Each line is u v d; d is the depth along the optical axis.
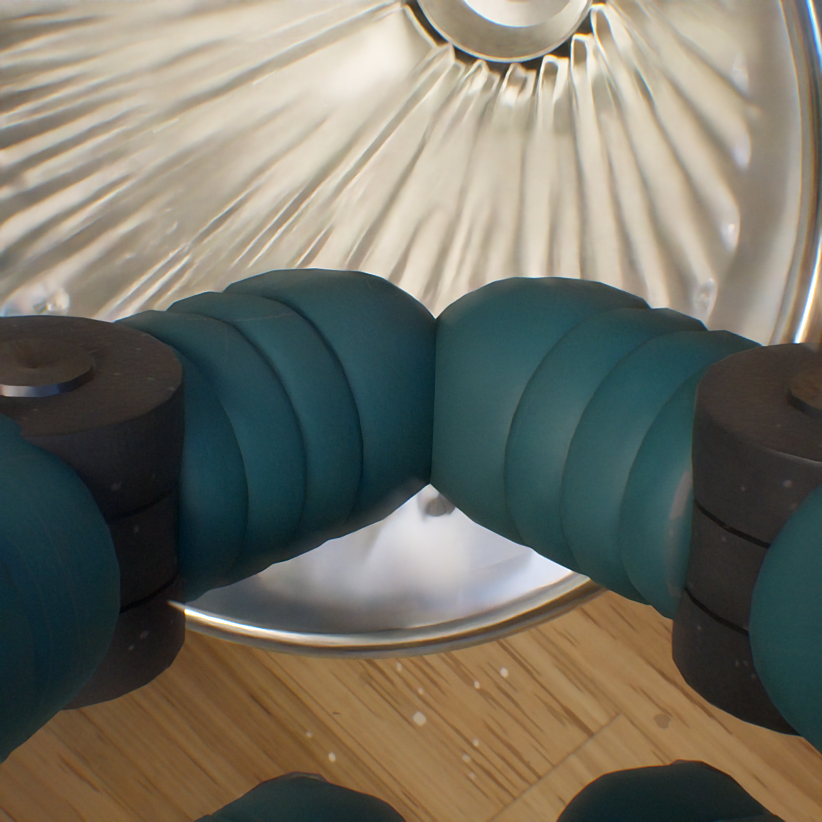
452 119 0.311
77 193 0.283
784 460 0.118
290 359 0.130
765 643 0.117
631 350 0.131
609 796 0.157
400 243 0.298
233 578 0.132
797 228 0.223
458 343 0.136
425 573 0.259
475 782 0.379
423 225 0.299
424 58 0.318
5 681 0.109
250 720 0.390
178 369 0.124
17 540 0.111
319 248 0.296
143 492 0.121
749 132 0.236
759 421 0.121
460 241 0.295
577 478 0.129
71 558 0.114
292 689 0.384
